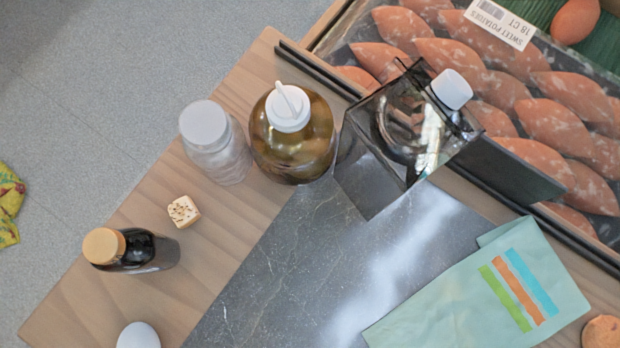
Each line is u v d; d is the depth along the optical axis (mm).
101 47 1611
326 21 706
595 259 506
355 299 506
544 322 487
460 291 506
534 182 453
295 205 528
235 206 529
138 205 528
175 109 1562
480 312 502
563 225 514
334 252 517
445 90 300
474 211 529
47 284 1429
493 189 522
